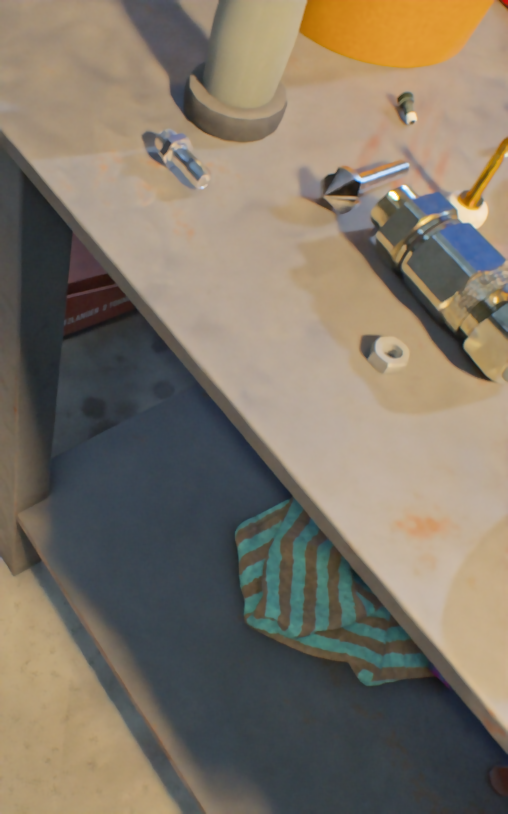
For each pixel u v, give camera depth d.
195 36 0.501
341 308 0.381
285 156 0.443
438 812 0.837
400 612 0.301
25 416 0.795
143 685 0.877
